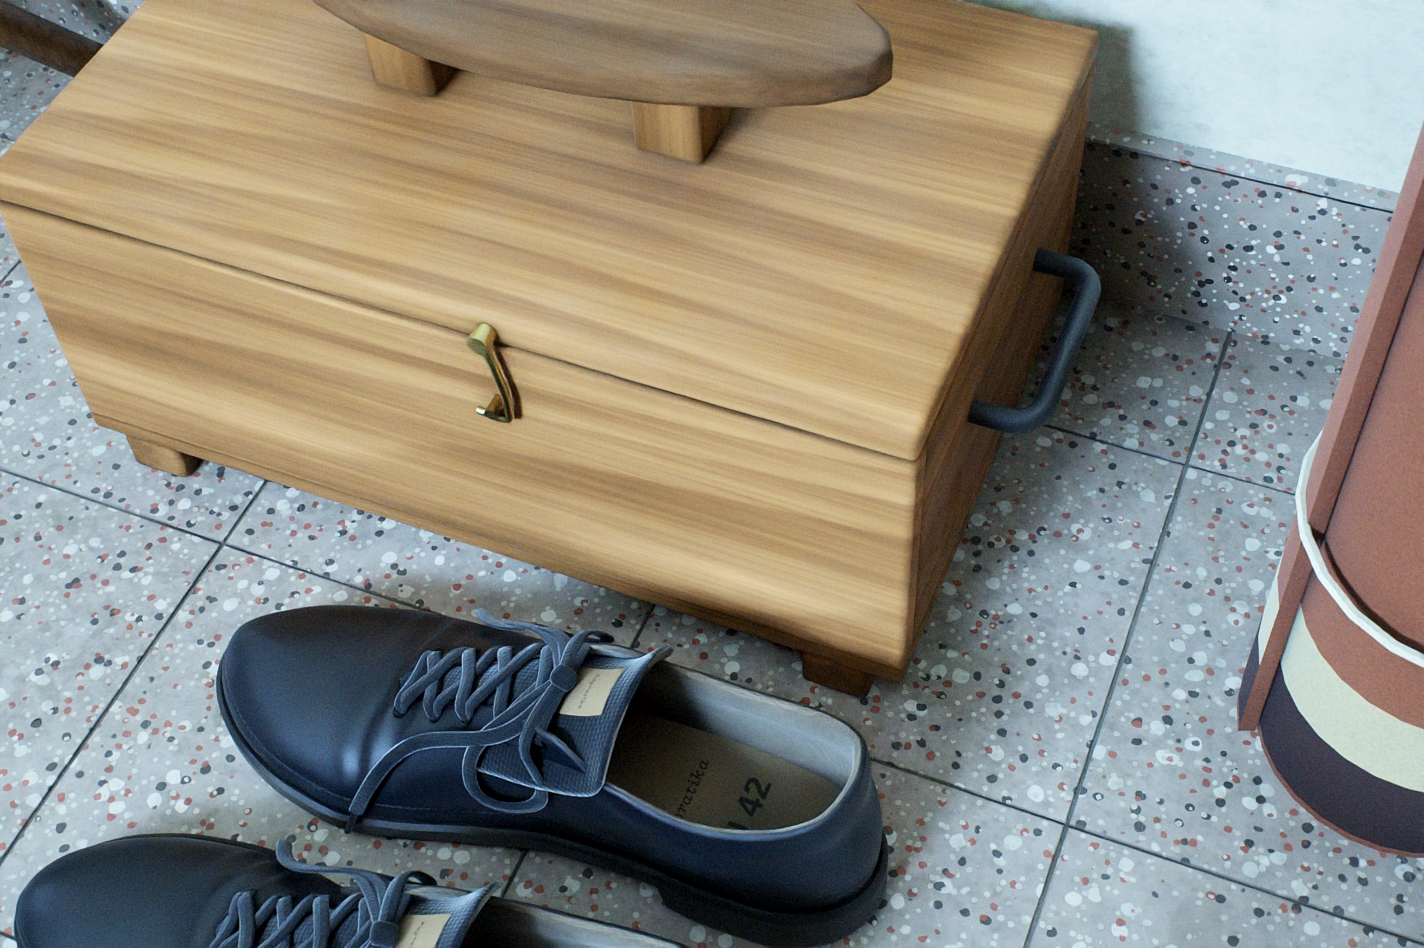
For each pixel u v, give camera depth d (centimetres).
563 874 76.9
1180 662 81.9
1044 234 81.4
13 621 85.9
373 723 76.5
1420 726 69.1
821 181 75.2
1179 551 85.5
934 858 76.7
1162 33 83.5
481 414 75.1
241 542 88.1
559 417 74.3
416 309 72.7
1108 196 90.2
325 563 87.2
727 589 78.9
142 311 80.6
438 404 77.0
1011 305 78.3
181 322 80.0
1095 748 79.5
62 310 83.1
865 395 68.2
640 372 70.1
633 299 71.6
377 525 88.4
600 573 82.0
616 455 74.8
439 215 74.9
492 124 78.1
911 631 77.6
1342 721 71.9
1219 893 75.2
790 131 77.1
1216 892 75.2
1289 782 77.4
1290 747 76.2
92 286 80.6
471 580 86.2
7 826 79.4
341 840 78.3
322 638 79.4
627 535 78.8
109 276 79.5
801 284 71.7
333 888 70.9
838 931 73.5
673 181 75.5
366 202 75.5
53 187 76.9
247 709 78.6
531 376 73.0
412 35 72.2
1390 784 72.5
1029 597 84.4
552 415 74.4
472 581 86.2
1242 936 74.0
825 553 74.2
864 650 78.3
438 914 66.1
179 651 84.5
